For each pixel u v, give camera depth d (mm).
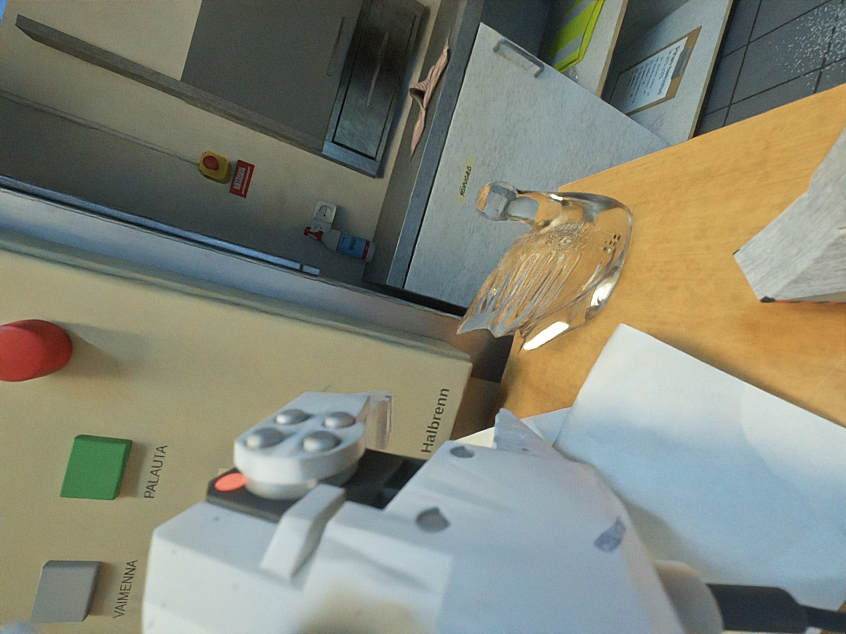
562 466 57
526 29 1241
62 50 852
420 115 864
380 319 249
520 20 1229
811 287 81
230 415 169
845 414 97
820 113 121
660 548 108
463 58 716
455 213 755
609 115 855
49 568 150
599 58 893
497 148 768
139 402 156
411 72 1145
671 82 1075
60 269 142
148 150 944
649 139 905
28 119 856
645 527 112
